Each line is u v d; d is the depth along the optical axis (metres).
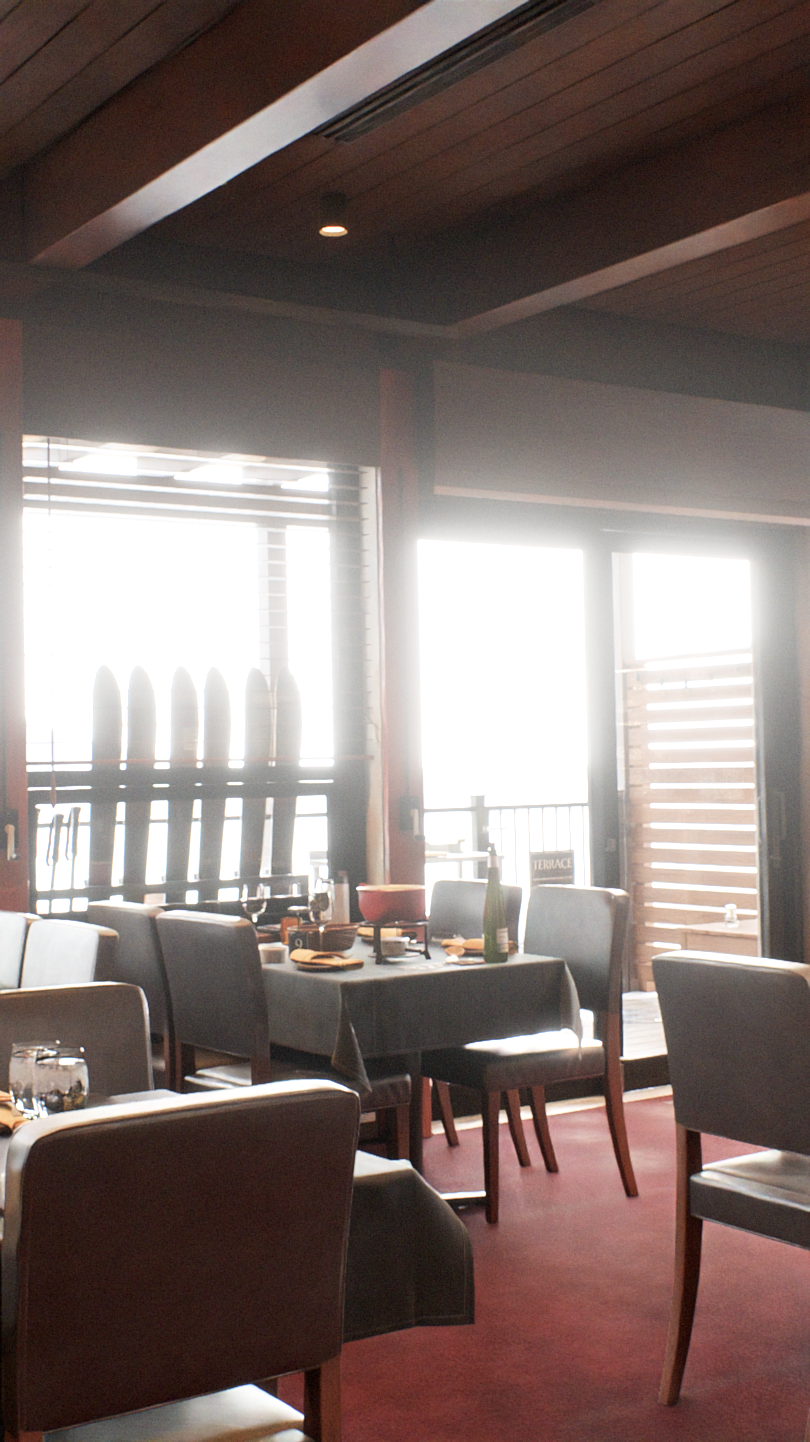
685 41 4.266
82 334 5.615
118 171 4.538
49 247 4.915
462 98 4.610
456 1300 2.532
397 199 5.431
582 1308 4.257
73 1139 1.997
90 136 4.685
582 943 5.427
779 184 4.652
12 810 5.382
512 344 6.597
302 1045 4.914
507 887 5.778
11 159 4.992
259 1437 2.251
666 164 5.015
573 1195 5.375
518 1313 4.230
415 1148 5.125
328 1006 4.795
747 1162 3.677
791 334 7.275
